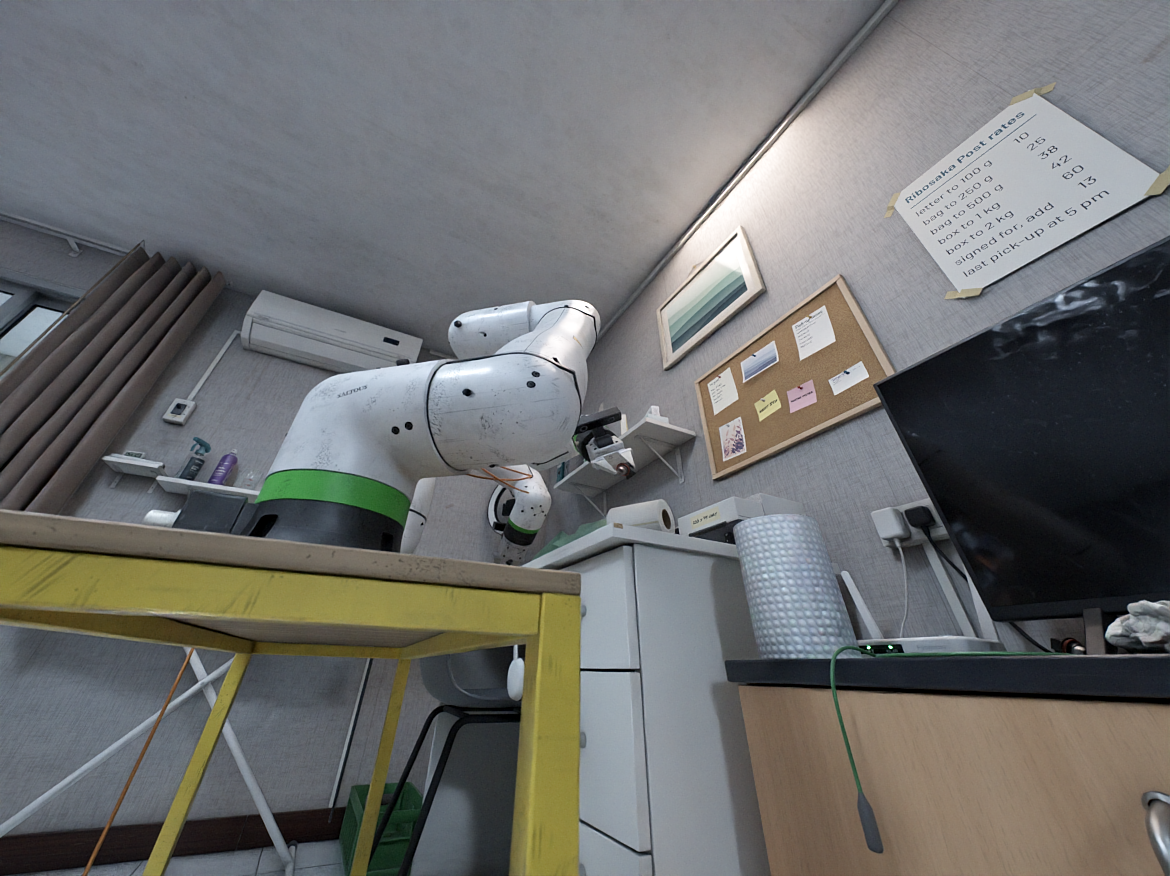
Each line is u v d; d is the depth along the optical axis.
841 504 0.945
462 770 1.260
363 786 1.489
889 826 0.391
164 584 0.209
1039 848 0.313
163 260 2.008
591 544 0.716
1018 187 0.813
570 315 0.671
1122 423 0.499
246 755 1.434
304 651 0.971
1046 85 0.827
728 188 1.697
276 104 1.517
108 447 1.691
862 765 0.422
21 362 1.545
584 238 1.955
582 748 0.622
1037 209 0.776
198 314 1.960
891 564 0.824
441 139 1.604
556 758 0.233
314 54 1.391
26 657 1.332
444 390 0.399
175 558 0.216
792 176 1.405
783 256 1.334
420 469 0.422
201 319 2.116
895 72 1.156
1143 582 0.454
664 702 0.578
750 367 1.301
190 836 1.288
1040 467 0.550
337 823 1.437
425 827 1.162
